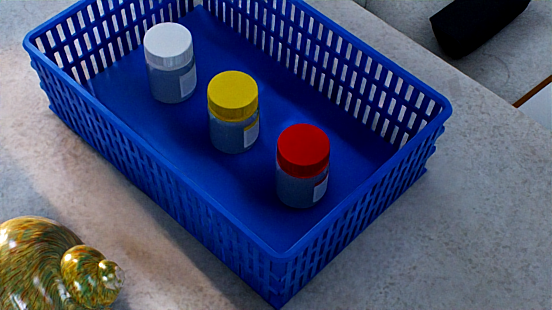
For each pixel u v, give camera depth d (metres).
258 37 0.816
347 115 0.779
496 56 1.171
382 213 0.721
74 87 0.680
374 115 0.755
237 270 0.676
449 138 0.769
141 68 0.808
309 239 0.601
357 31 0.846
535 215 0.723
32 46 0.705
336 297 0.674
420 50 0.833
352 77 0.810
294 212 0.716
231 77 0.718
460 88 0.805
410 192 0.734
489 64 1.162
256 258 0.621
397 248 0.701
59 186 0.731
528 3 1.209
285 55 0.801
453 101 0.795
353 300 0.673
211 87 0.711
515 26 1.206
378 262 0.693
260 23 0.801
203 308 0.666
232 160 0.747
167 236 0.704
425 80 0.810
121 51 0.824
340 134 0.766
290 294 0.671
